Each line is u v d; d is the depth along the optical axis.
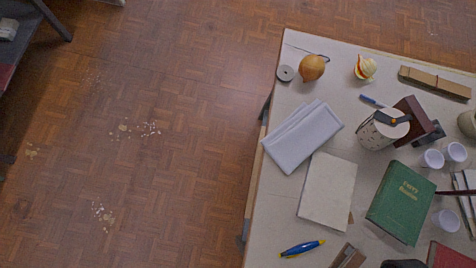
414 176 0.750
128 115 1.523
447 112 0.860
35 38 1.605
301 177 0.745
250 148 1.539
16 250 1.269
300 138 0.731
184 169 1.464
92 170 1.413
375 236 0.718
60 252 1.285
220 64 1.684
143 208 1.383
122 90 1.564
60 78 1.546
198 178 1.458
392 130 0.671
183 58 1.669
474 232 0.737
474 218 0.750
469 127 0.813
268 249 0.680
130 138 1.484
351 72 0.867
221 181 1.466
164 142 1.498
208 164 1.486
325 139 0.727
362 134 0.759
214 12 1.798
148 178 1.430
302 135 0.731
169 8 1.770
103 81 1.568
